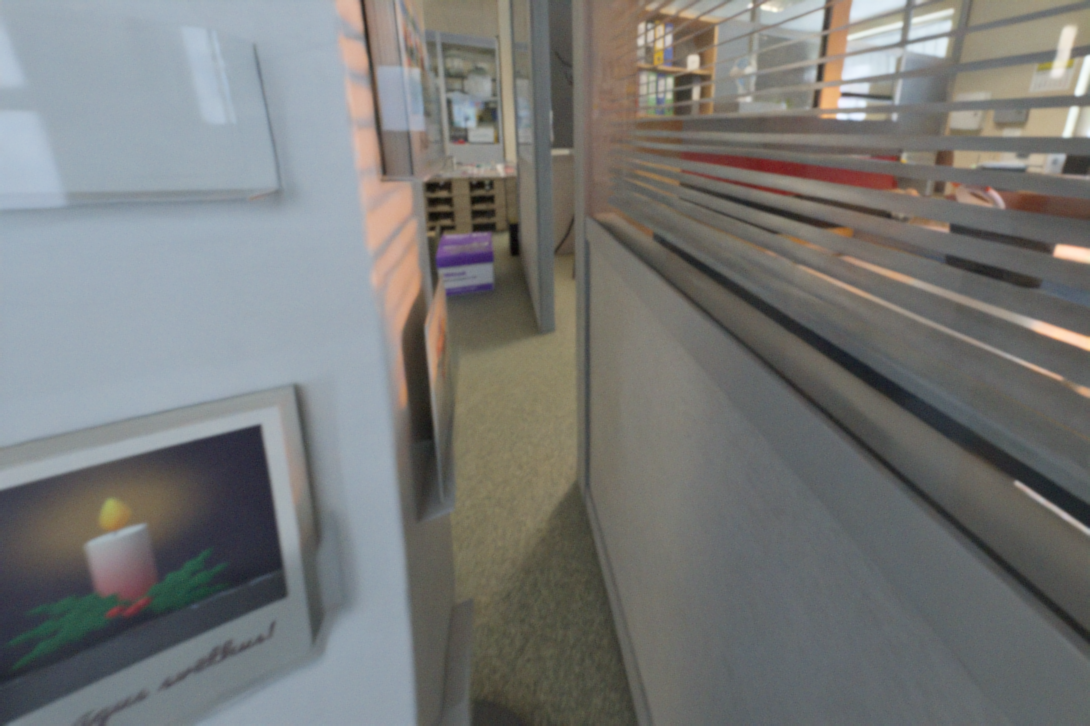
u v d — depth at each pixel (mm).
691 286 480
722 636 417
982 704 193
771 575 333
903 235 242
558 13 2761
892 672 235
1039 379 198
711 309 419
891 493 215
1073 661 155
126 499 183
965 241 220
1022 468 251
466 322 1998
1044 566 180
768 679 347
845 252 279
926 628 214
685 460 477
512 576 884
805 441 273
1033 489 247
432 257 2623
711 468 418
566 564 909
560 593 855
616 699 709
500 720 666
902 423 261
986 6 4529
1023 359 189
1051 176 190
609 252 706
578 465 1096
